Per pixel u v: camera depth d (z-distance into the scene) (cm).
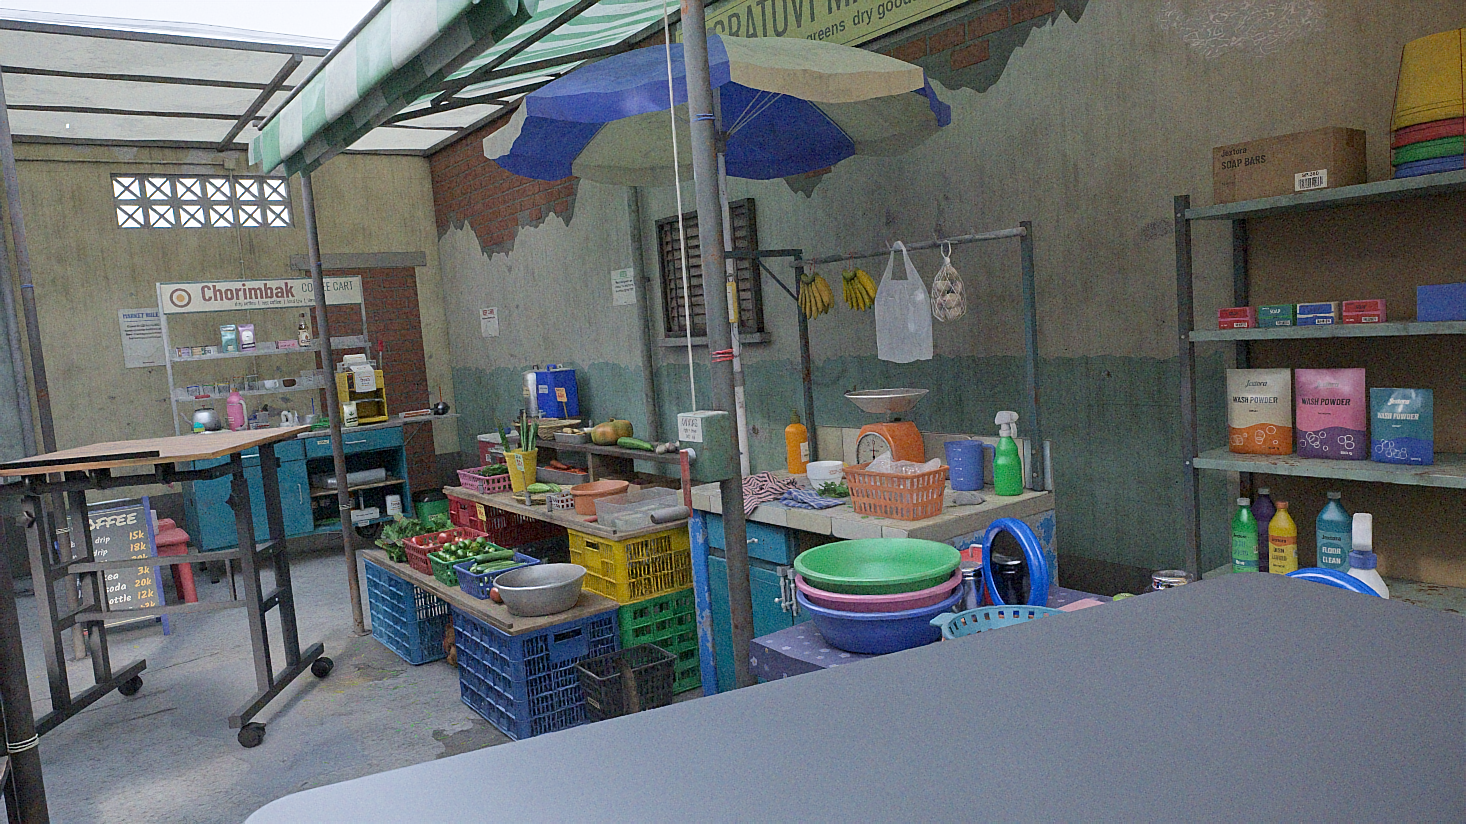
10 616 197.3
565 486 446.9
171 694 410.3
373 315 807.5
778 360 482.1
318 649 416.8
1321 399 260.4
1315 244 277.4
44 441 460.1
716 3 487.8
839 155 414.5
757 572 314.2
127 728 375.9
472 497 455.7
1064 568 361.4
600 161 410.6
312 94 334.2
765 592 312.0
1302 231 279.8
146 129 656.1
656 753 72.6
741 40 301.9
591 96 282.0
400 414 699.1
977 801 62.0
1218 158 268.3
